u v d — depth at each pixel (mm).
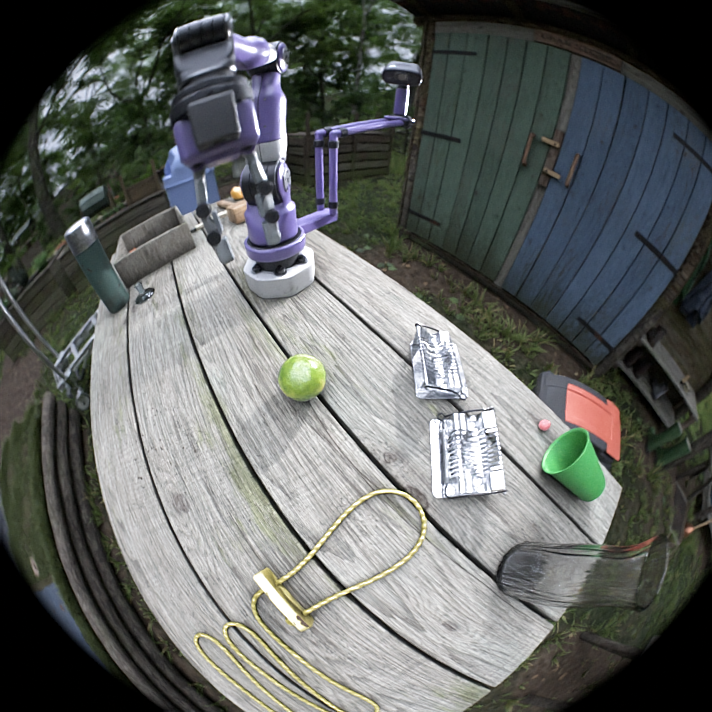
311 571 197
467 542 222
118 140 3022
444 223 1674
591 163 646
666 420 880
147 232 597
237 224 666
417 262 1883
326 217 504
